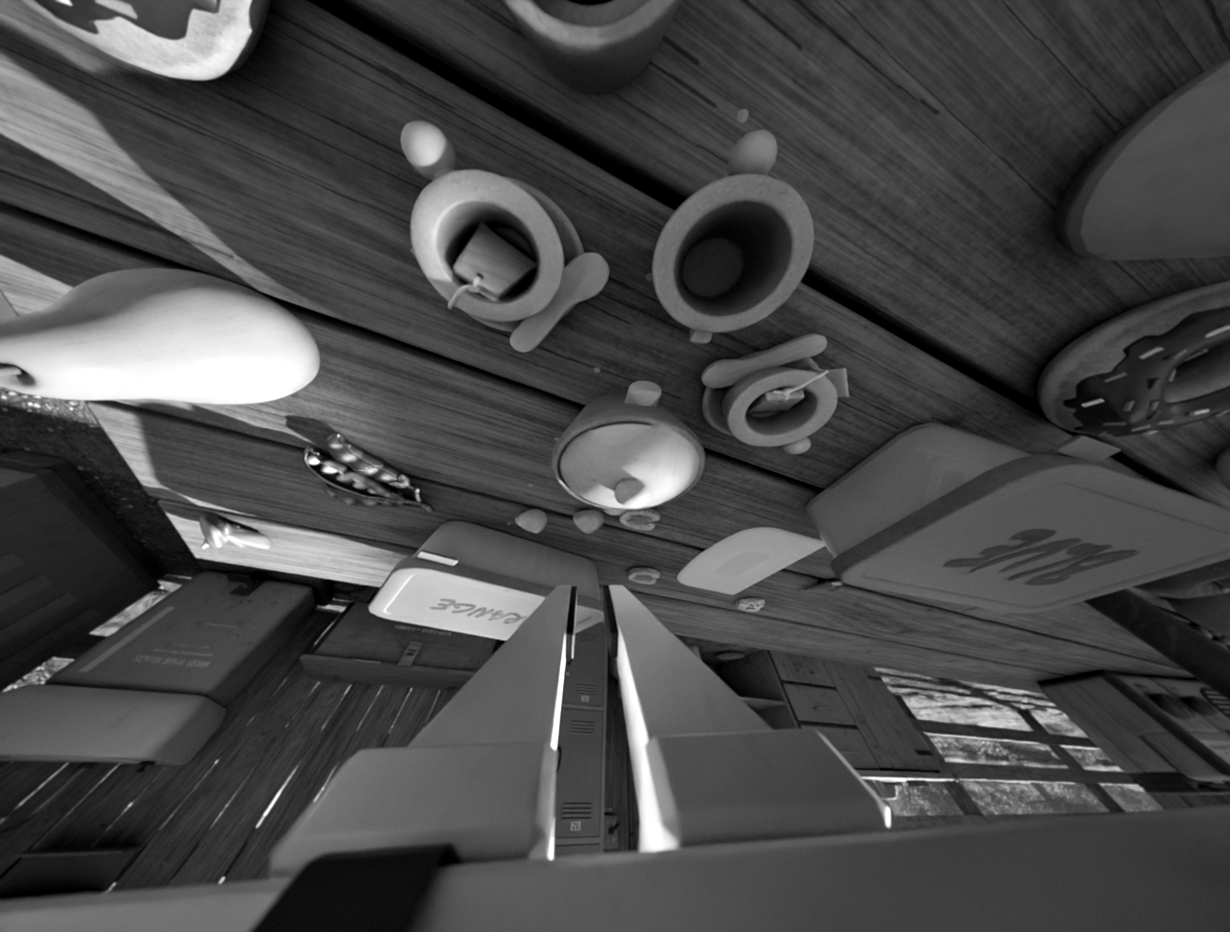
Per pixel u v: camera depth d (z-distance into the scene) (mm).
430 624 293
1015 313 160
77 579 1327
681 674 57
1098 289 152
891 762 1947
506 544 282
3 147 120
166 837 1169
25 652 1273
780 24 100
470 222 118
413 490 239
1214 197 94
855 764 1846
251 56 105
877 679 2490
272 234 139
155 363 110
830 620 442
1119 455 240
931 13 99
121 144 120
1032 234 137
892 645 514
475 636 1748
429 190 103
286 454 230
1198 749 494
